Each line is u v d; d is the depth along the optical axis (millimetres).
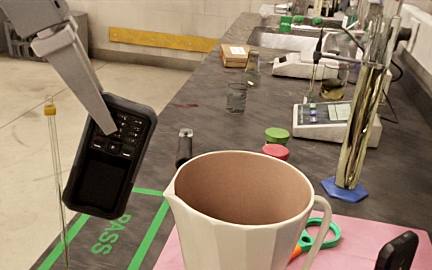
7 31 4221
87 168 409
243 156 469
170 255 587
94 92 361
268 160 462
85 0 4302
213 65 1469
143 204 696
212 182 469
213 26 4174
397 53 1541
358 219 699
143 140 400
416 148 964
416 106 1207
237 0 4029
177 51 4351
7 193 2229
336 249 626
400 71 1295
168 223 655
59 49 336
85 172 410
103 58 4536
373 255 620
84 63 356
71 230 626
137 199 707
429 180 836
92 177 413
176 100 1138
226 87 1265
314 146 938
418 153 942
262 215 477
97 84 393
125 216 663
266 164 464
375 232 671
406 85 1330
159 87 3888
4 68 4040
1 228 1979
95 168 409
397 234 671
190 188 446
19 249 1861
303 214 369
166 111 1063
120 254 587
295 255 594
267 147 786
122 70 4270
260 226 349
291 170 444
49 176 2399
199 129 979
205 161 457
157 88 3860
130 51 4446
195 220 364
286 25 1641
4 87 3597
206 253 380
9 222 2020
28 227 1994
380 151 938
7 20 4533
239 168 473
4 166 2466
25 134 2846
